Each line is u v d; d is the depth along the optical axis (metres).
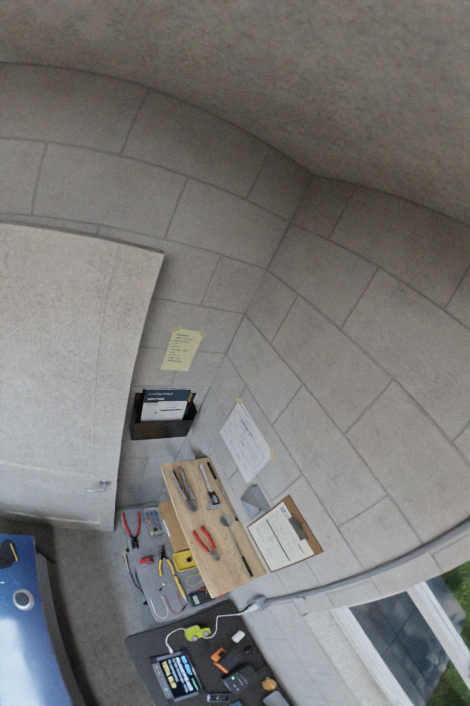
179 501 0.946
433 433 0.431
